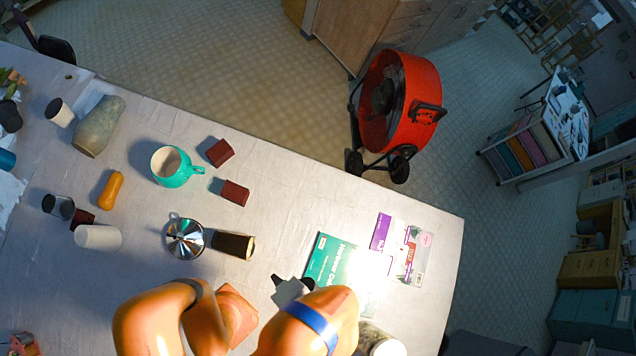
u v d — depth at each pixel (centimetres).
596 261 143.9
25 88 57.8
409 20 135.7
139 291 52.9
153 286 54.6
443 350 100.2
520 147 157.6
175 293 24.8
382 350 46.1
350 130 174.0
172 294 24.0
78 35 147.0
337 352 26.7
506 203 191.2
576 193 242.8
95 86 68.0
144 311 18.1
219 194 68.3
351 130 174.2
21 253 41.9
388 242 74.5
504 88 259.6
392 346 46.8
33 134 54.8
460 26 205.9
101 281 50.0
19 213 45.4
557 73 184.9
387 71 143.3
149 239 58.7
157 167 60.3
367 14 132.6
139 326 16.7
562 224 210.0
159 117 71.1
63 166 56.2
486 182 192.1
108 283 50.6
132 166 63.8
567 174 145.9
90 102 65.7
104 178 60.0
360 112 161.5
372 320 65.6
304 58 188.3
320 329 22.1
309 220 72.0
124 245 55.9
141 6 173.7
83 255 50.5
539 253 184.2
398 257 73.6
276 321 22.5
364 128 164.3
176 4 182.6
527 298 163.5
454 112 210.6
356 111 181.2
